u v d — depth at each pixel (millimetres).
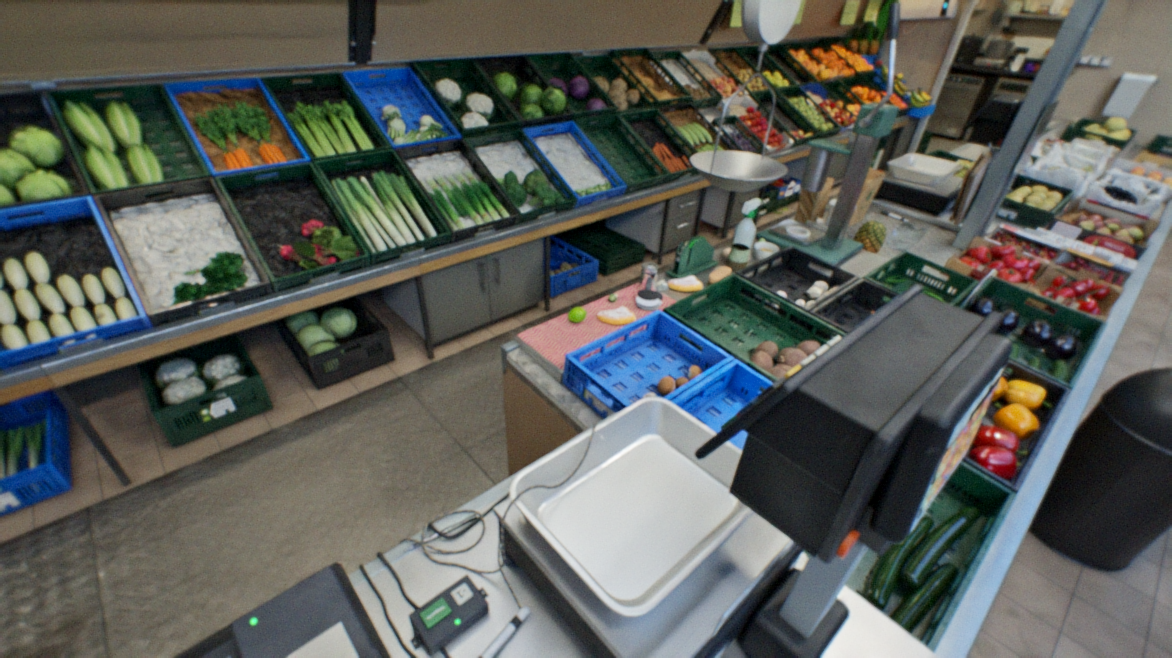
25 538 1840
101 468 2104
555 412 1504
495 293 2903
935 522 1272
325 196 2412
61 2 1909
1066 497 1899
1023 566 1913
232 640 686
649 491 900
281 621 676
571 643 820
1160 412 1627
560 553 723
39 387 1698
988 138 2565
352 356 2579
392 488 2083
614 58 3986
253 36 2377
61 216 1955
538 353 1570
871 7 5634
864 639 844
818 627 765
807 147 4445
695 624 718
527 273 2997
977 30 7281
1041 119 2192
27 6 1866
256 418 2370
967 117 7235
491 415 2449
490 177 2783
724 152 1974
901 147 5994
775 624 765
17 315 1765
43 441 2192
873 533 570
